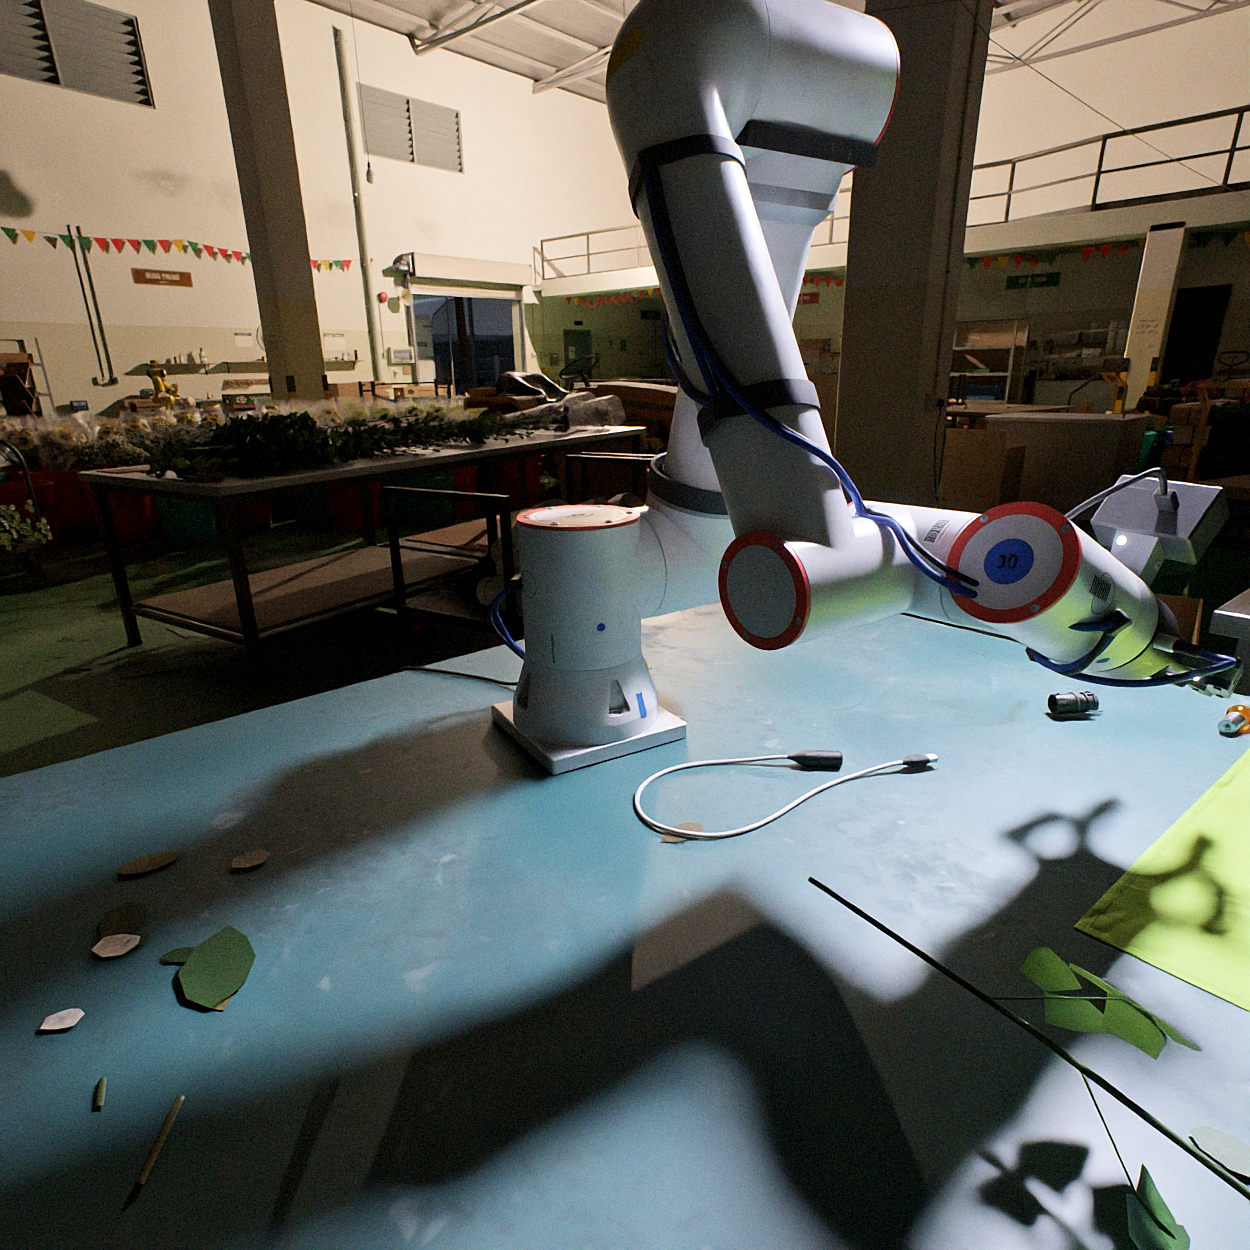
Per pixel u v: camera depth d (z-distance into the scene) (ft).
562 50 52.890
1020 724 2.671
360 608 10.992
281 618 10.358
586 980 1.590
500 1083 1.362
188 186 41.941
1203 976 1.570
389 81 48.980
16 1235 1.149
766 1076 1.366
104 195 39.315
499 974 1.610
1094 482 17.522
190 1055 1.432
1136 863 1.920
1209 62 49.397
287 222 29.648
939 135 14.049
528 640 2.510
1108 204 35.206
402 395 43.117
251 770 2.463
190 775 2.439
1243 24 48.116
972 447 17.622
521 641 3.590
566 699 2.448
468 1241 1.118
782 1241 1.111
